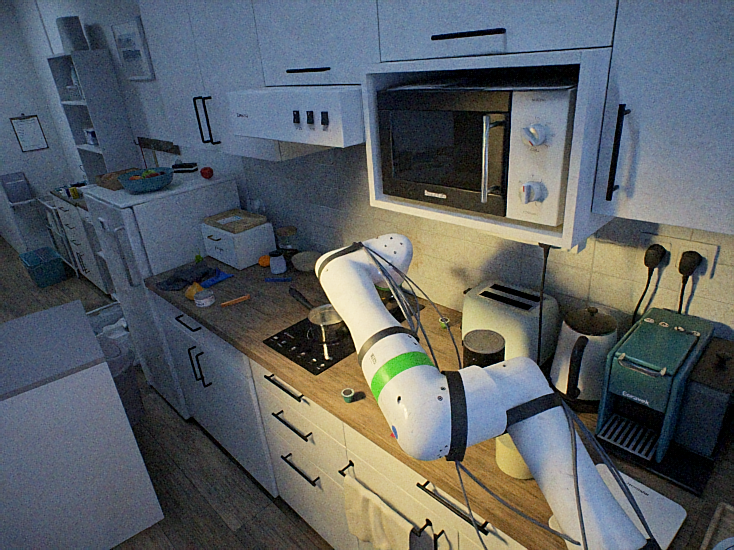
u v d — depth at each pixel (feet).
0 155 14.695
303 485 5.796
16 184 14.744
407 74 3.868
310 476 5.538
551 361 4.551
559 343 3.977
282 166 7.033
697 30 2.290
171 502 7.043
